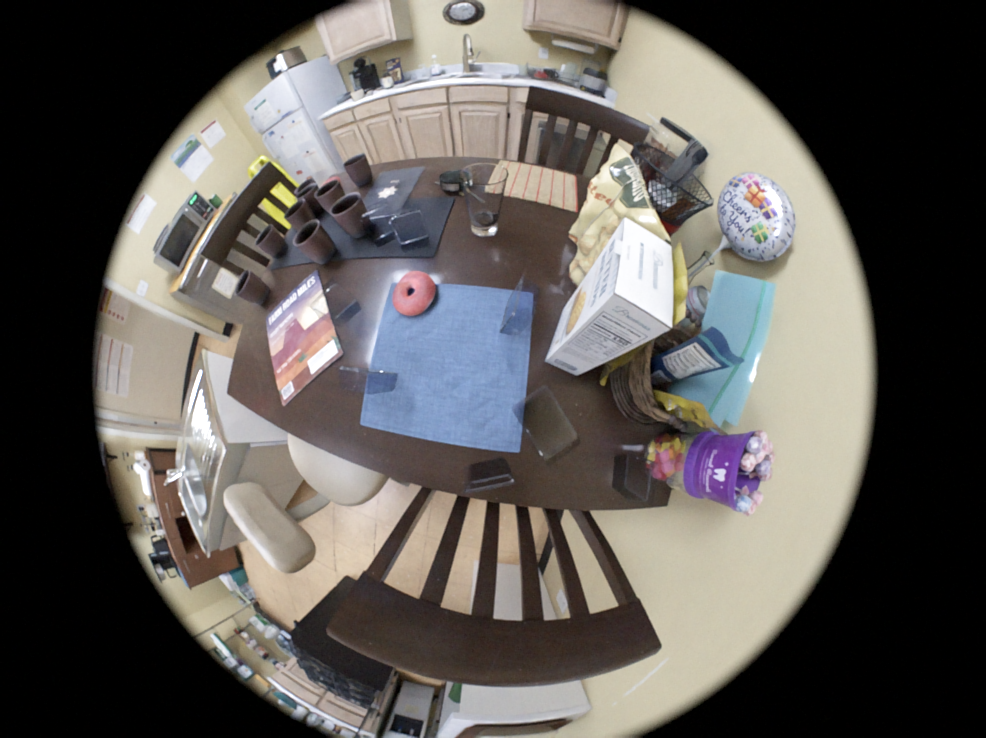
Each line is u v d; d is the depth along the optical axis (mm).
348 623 112
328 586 877
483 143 1096
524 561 308
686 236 376
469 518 1019
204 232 448
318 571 902
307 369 385
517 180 479
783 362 132
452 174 451
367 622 126
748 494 130
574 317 277
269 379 387
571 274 402
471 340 394
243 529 233
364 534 988
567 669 91
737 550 119
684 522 279
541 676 87
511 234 441
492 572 277
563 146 513
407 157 1251
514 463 356
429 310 406
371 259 435
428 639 133
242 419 510
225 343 1239
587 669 83
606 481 346
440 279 420
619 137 383
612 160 209
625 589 203
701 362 228
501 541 991
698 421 212
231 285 850
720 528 182
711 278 311
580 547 657
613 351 240
